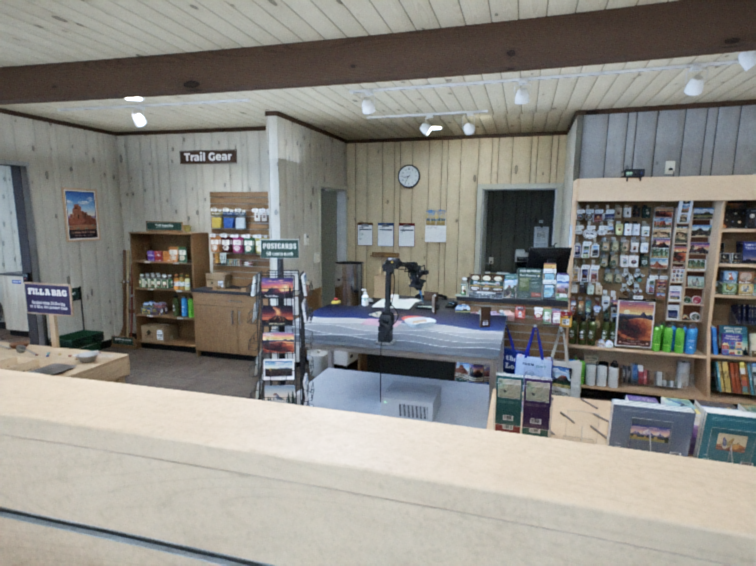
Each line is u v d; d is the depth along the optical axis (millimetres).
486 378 4597
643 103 4514
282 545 443
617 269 4873
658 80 3749
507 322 4565
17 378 619
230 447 441
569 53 2525
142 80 3261
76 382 605
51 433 499
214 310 5819
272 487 437
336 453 428
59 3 2459
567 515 361
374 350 3360
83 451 496
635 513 349
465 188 6408
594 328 4776
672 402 2364
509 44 2598
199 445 449
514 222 8607
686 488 382
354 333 3656
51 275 5617
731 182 4182
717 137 4518
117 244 6479
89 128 5985
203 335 5915
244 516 451
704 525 338
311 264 5861
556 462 417
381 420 497
